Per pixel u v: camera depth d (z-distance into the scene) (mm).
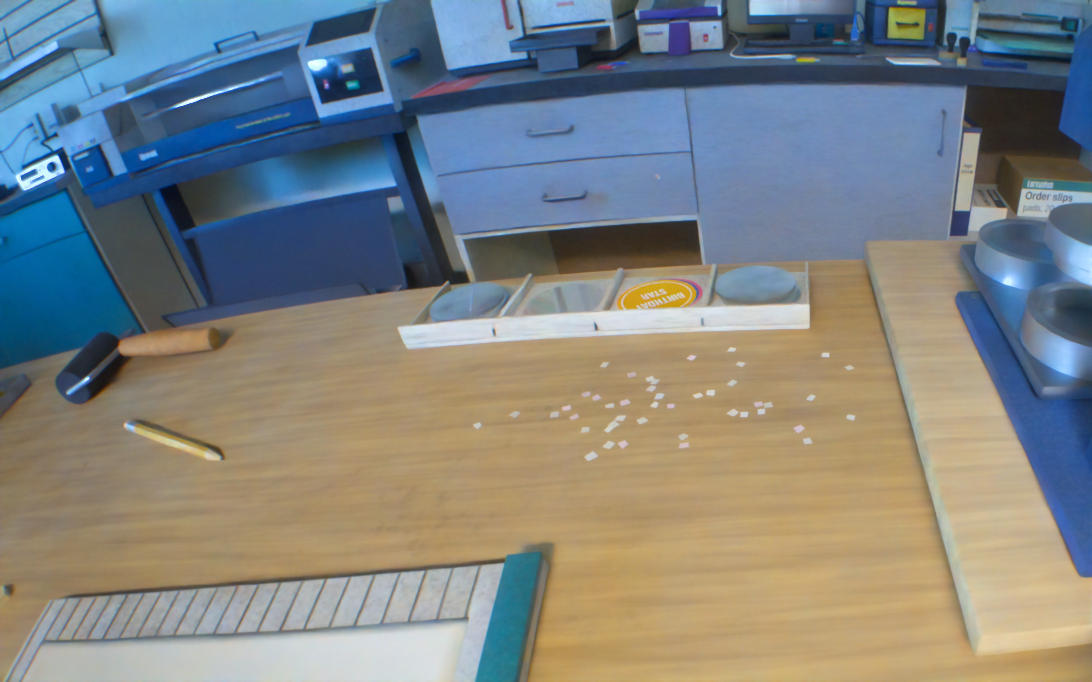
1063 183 1744
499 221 1355
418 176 1527
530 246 1818
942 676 230
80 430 321
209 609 222
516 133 1223
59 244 1242
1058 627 221
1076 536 239
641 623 242
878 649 238
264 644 213
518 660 215
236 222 1438
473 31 1180
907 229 1504
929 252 445
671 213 1407
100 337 359
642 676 225
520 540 269
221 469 296
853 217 1468
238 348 391
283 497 282
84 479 285
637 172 1328
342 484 291
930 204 1464
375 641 220
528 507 284
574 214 1374
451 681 211
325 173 1686
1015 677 230
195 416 331
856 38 1343
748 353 381
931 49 1431
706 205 1405
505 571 243
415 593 237
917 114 1308
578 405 341
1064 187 1753
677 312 386
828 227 1480
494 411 336
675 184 1360
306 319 418
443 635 224
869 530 281
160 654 203
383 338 394
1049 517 259
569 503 287
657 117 1249
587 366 368
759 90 1238
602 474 301
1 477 283
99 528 258
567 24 1258
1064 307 335
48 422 328
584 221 1391
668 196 1378
